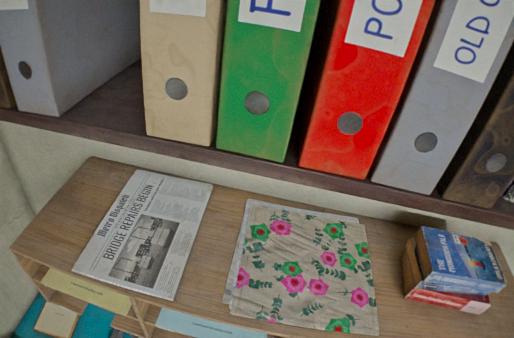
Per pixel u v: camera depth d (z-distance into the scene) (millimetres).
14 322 885
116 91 387
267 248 555
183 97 274
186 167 672
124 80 418
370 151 272
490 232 615
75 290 534
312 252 558
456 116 230
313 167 295
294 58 233
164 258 508
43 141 717
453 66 206
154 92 276
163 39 242
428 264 455
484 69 199
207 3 218
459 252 471
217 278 496
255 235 576
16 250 468
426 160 263
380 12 196
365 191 297
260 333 524
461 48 195
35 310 962
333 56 225
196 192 648
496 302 489
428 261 458
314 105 256
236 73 251
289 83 247
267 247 557
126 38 429
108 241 517
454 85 215
